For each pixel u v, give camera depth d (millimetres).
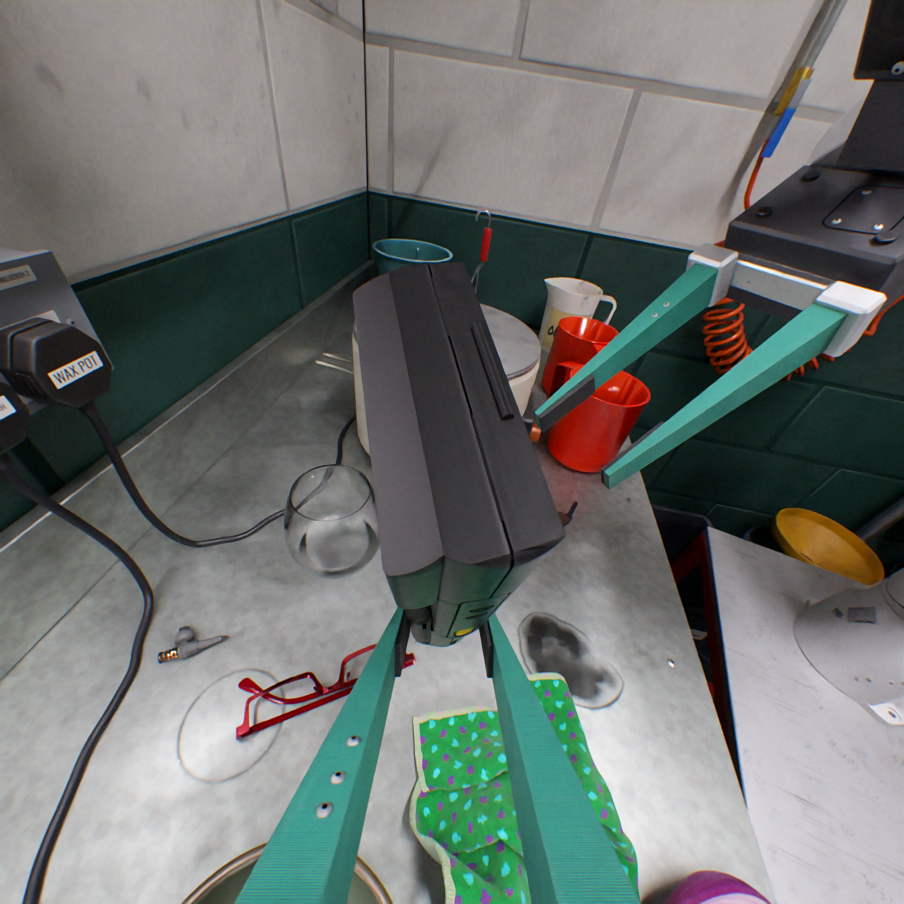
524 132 717
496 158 749
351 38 628
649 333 175
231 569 375
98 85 285
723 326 882
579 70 654
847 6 566
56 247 280
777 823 422
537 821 63
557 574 420
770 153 642
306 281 644
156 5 315
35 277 239
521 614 380
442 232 849
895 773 474
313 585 374
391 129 747
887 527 1098
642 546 467
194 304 417
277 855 57
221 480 457
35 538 289
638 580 429
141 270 351
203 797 253
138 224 337
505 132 721
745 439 1065
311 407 588
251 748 275
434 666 333
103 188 303
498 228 826
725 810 285
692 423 145
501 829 227
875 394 928
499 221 818
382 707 100
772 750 475
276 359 567
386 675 106
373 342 77
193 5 347
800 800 441
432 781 266
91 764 258
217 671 308
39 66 250
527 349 438
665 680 350
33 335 228
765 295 174
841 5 544
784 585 672
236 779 262
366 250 884
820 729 501
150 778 257
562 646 360
